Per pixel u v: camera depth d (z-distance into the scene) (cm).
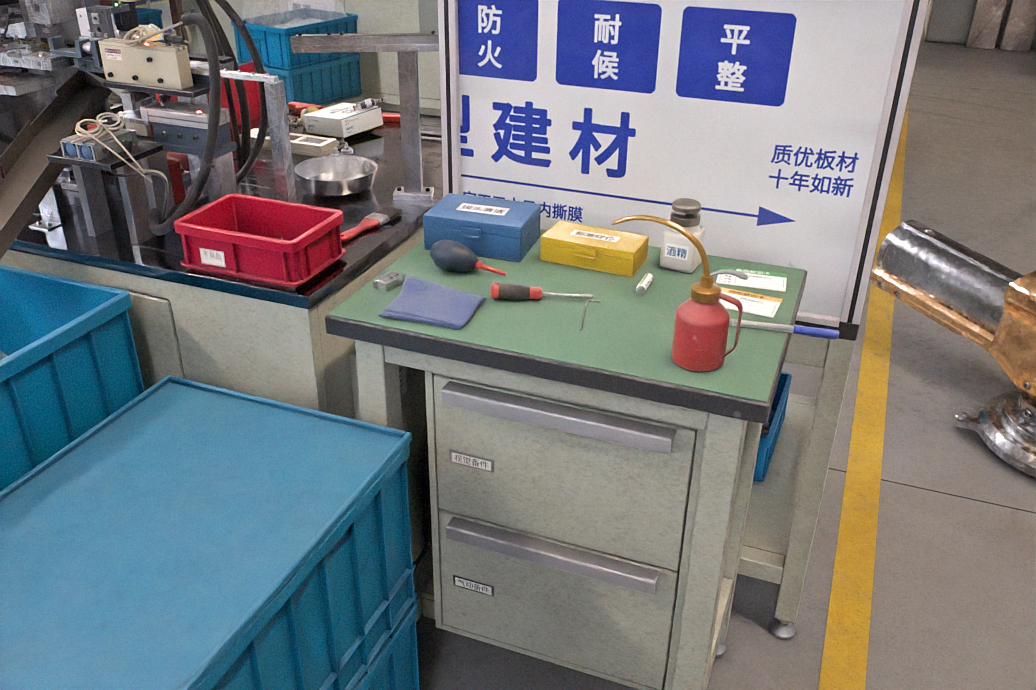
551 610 142.2
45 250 146.3
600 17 139.8
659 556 129.6
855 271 142.0
